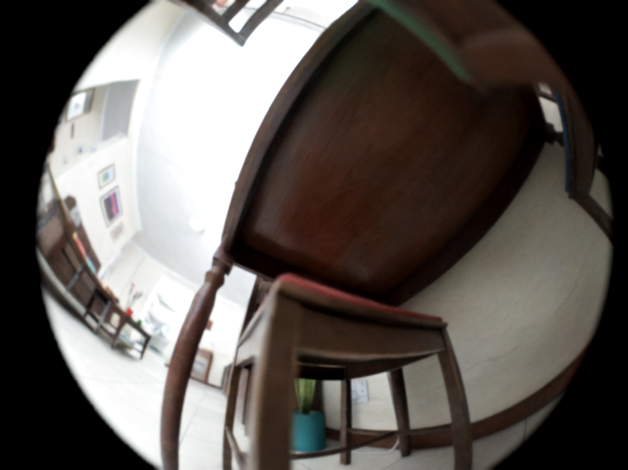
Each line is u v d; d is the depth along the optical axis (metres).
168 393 0.109
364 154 0.362
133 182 1.625
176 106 1.180
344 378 0.456
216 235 2.453
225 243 0.407
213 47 0.804
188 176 1.815
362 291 0.684
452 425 0.104
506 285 0.306
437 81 0.230
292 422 0.074
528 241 0.267
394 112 0.297
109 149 0.735
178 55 0.685
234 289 3.378
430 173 0.381
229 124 1.493
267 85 1.272
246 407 0.470
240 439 0.270
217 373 2.253
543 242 0.206
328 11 0.553
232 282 3.216
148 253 2.782
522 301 0.228
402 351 0.200
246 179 0.308
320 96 0.281
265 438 0.053
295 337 0.142
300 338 0.152
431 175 0.384
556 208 0.160
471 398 0.195
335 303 0.193
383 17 0.137
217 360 2.481
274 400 0.085
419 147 0.342
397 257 0.565
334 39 0.152
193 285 3.339
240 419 0.417
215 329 2.986
